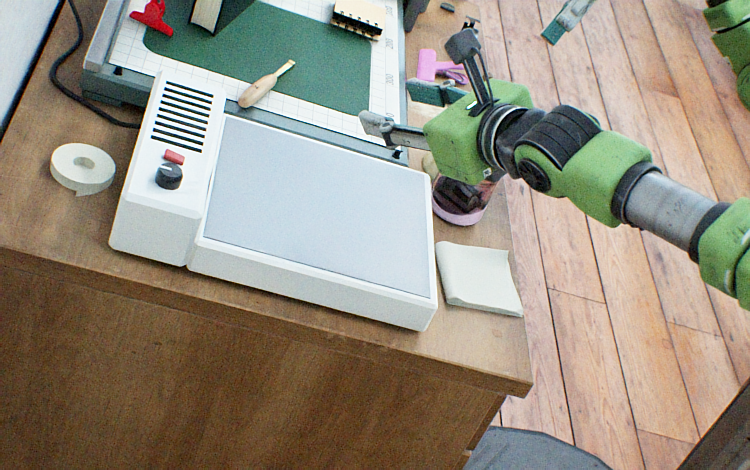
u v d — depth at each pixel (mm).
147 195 1147
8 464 1359
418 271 1263
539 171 997
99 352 1241
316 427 1316
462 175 1095
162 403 1292
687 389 2660
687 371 2712
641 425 2507
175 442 1334
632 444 2450
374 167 1387
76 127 1329
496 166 1072
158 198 1150
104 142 1326
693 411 2607
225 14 1494
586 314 2744
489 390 1277
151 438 1330
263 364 1252
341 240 1257
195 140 1243
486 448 1914
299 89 1472
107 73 1356
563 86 3613
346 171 1360
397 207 1341
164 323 1213
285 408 1296
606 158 966
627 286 2894
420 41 1790
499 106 1075
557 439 1994
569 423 2430
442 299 1324
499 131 1055
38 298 1191
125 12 1468
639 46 4051
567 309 2733
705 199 924
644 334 2765
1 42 1157
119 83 1356
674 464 2448
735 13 1593
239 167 1293
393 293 1222
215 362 1250
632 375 2628
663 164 3450
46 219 1196
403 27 1712
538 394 2465
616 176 951
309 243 1233
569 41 3882
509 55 3646
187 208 1154
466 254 1391
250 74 1458
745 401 1430
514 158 1042
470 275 1365
